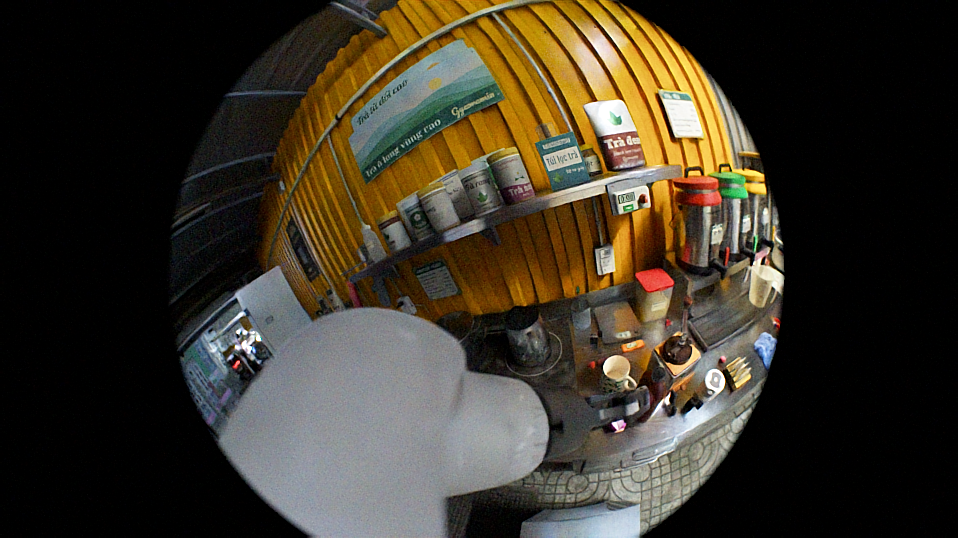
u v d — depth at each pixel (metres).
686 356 0.251
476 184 0.511
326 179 0.868
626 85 0.320
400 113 0.596
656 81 0.233
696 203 0.276
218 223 0.750
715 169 0.281
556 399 0.130
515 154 0.436
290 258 1.473
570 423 0.110
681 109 0.237
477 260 0.858
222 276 1.473
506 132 0.583
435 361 0.076
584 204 0.627
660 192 0.473
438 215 0.555
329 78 0.497
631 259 0.663
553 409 0.119
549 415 0.117
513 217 0.474
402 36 0.363
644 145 0.415
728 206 0.208
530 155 0.589
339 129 0.699
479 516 0.514
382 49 0.407
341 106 0.604
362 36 0.345
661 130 0.347
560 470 0.590
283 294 1.272
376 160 0.732
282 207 1.124
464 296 0.978
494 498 0.620
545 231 0.733
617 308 0.665
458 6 0.245
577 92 0.419
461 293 0.965
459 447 0.074
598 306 0.758
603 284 0.759
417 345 0.079
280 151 0.855
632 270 0.682
